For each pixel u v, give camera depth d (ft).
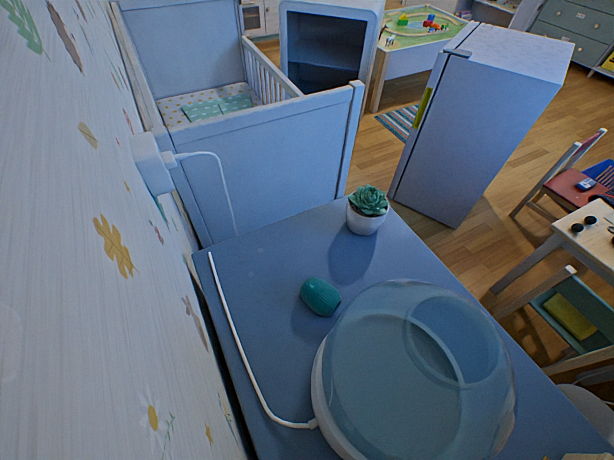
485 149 4.252
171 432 0.564
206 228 3.497
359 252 1.886
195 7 5.062
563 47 4.011
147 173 1.456
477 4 11.483
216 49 5.688
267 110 2.728
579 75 9.869
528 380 1.444
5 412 0.240
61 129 0.615
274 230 1.978
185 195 2.971
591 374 3.527
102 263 0.554
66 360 0.341
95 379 0.384
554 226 3.460
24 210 0.375
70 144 0.634
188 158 2.725
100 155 0.840
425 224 5.620
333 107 3.094
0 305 0.278
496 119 3.919
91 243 0.540
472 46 3.946
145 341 0.617
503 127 3.932
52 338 0.332
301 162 3.471
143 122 2.930
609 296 4.778
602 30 8.960
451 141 4.467
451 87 3.987
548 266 5.105
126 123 1.654
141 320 0.643
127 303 0.600
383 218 1.832
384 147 7.092
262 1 9.907
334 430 1.027
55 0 1.059
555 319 3.520
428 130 4.567
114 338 0.482
